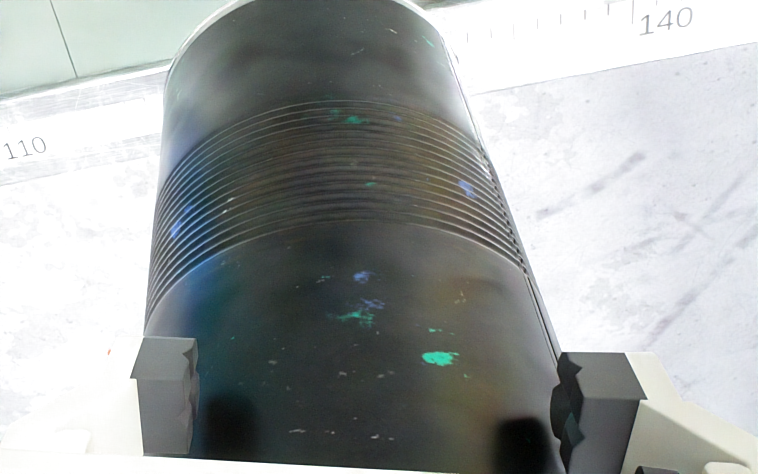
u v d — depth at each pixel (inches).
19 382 71.27
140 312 66.18
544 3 16.20
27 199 60.67
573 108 54.46
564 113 54.69
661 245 60.12
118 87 17.68
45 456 5.13
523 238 60.39
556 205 58.68
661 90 53.43
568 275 62.04
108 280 64.52
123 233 61.95
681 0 16.01
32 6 17.16
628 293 62.69
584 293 62.91
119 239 62.28
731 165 56.19
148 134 18.28
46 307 66.38
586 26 16.40
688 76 52.79
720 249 60.05
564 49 16.69
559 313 64.11
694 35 16.40
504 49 16.76
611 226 59.43
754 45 51.42
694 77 52.81
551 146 56.10
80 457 5.11
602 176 57.19
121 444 6.42
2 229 62.30
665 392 5.80
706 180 56.94
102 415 6.15
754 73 52.44
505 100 54.39
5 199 60.77
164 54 17.61
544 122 55.13
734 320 63.62
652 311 63.54
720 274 61.28
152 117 18.03
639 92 53.58
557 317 64.34
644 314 63.74
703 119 54.40
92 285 64.88
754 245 59.70
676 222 58.96
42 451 5.21
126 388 6.27
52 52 17.72
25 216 61.53
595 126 55.10
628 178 57.17
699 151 55.73
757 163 56.00
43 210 61.15
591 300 63.25
